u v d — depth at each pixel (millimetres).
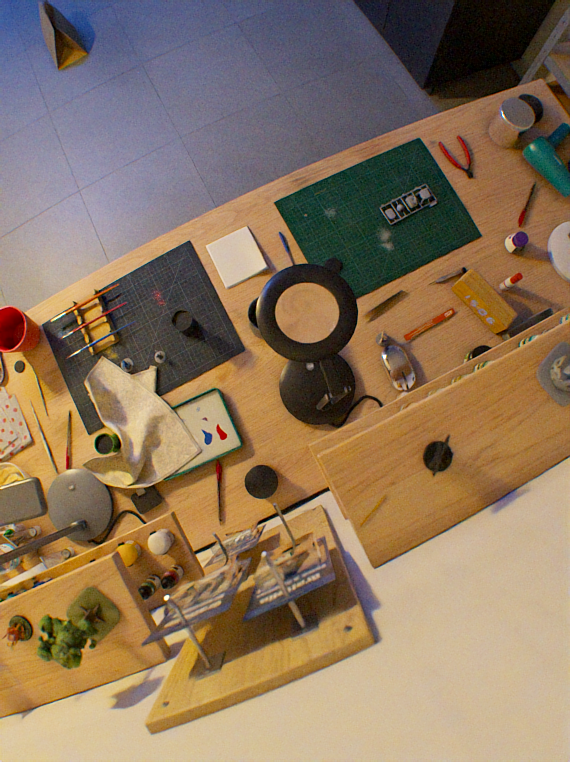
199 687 348
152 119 1952
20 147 1969
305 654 330
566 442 470
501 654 234
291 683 318
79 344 1106
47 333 1111
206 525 1070
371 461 476
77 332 1109
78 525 1001
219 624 485
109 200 1929
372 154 1120
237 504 1071
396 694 248
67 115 1971
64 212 1933
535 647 223
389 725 223
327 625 363
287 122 1929
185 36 1983
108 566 477
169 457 1067
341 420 1077
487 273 1089
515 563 326
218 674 359
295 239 1107
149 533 736
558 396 471
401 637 311
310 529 733
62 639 387
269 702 304
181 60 1972
